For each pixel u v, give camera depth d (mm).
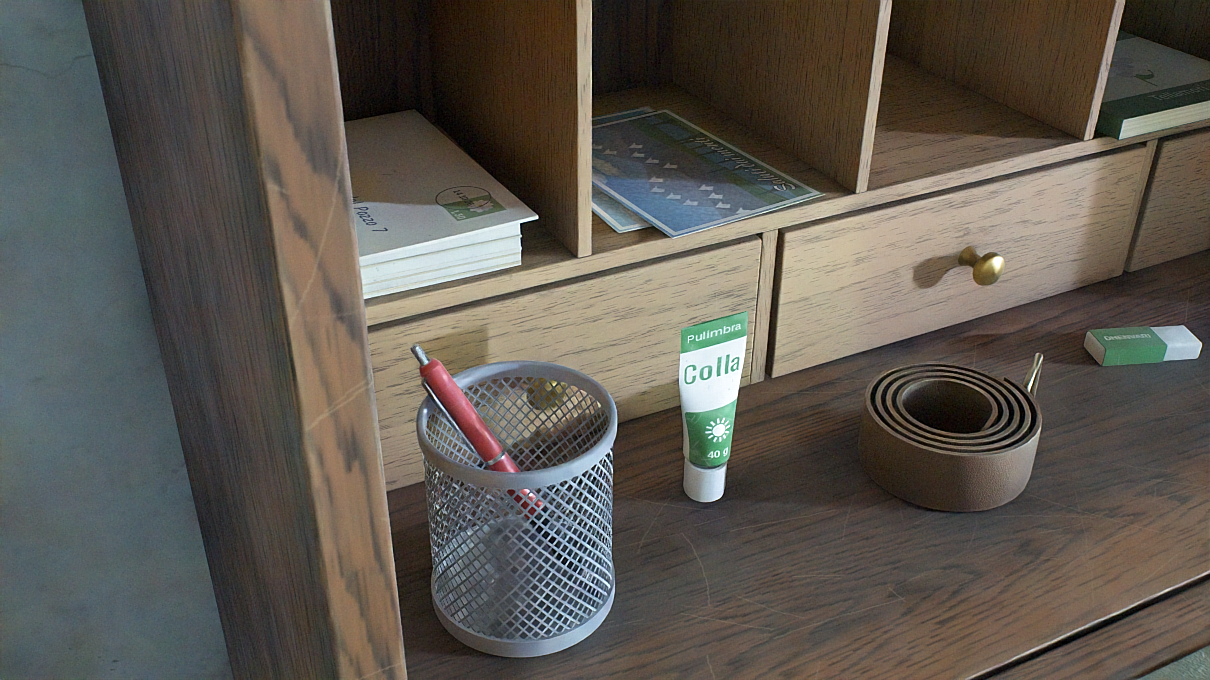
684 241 608
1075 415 657
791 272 649
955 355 709
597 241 599
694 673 497
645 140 706
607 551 509
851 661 503
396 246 539
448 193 588
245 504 460
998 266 691
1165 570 552
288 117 249
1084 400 669
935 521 581
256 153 251
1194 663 503
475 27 633
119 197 686
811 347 685
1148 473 613
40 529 764
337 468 298
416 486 602
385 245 540
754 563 555
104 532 786
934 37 805
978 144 708
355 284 275
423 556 558
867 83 617
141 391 750
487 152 663
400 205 576
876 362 702
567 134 558
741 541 568
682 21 769
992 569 552
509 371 521
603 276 593
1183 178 770
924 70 820
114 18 472
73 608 803
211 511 655
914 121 739
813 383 683
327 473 297
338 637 325
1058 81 719
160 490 791
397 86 713
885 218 663
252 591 530
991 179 695
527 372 522
